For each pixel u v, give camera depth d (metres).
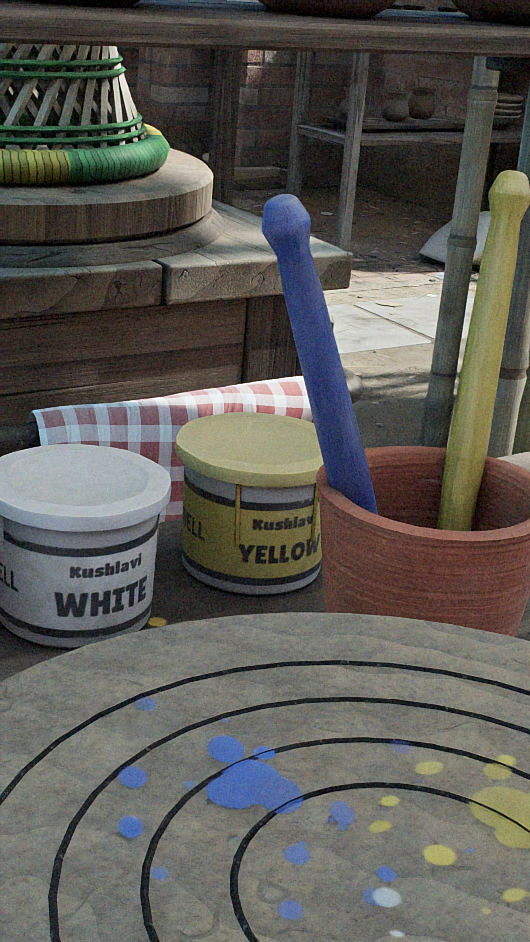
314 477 0.501
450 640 0.304
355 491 0.407
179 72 6.089
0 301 0.878
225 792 0.243
